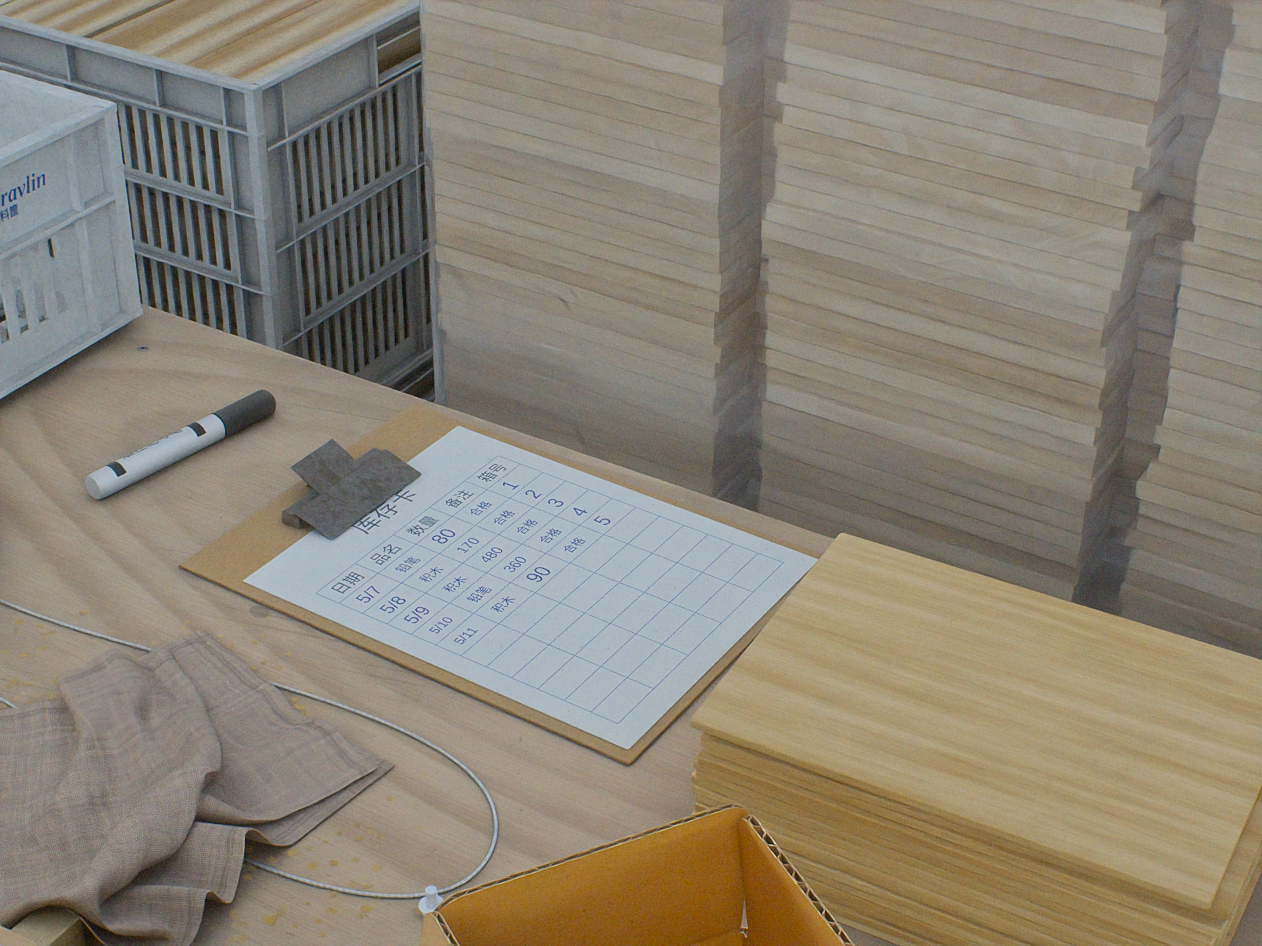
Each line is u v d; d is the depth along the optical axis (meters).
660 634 1.196
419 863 1.042
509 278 1.693
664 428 1.678
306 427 1.383
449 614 1.208
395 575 1.239
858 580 1.091
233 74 1.989
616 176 1.580
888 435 1.562
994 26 1.362
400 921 1.009
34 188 1.369
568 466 1.343
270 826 1.060
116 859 0.986
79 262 1.428
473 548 1.264
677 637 1.193
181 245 2.040
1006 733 0.989
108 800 1.072
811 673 1.025
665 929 0.774
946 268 1.462
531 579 1.238
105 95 1.983
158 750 1.092
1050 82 1.355
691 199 1.557
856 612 1.067
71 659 1.174
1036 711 1.003
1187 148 1.400
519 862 1.044
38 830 1.047
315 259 2.069
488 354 1.747
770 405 1.607
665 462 1.697
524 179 1.638
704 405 1.647
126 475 1.310
